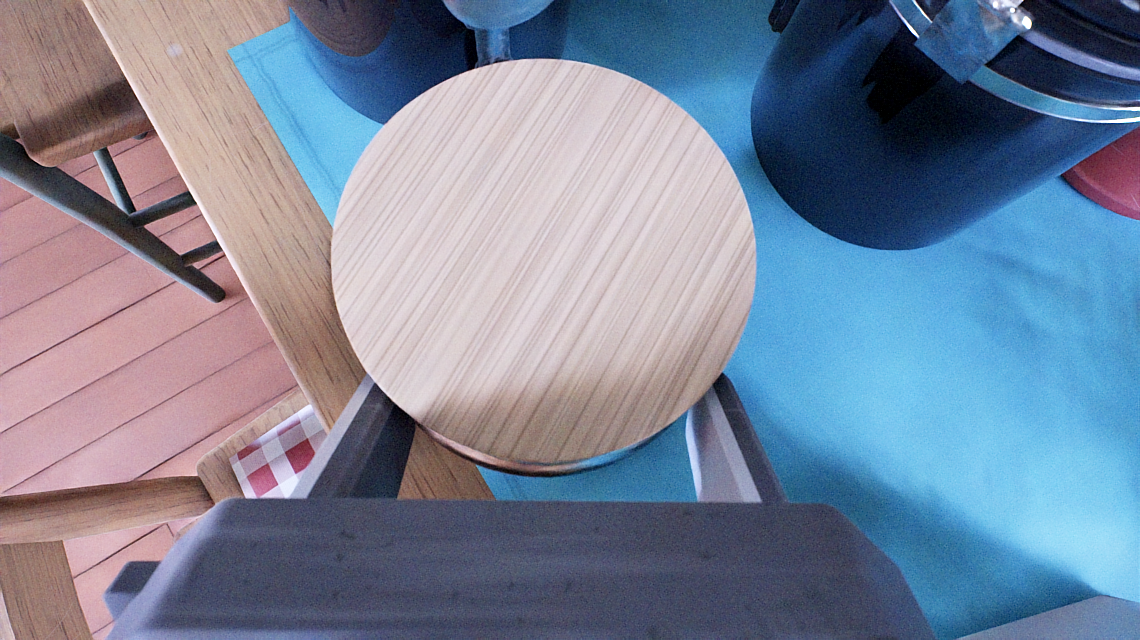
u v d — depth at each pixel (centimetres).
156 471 96.3
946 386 26.9
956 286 28.0
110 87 61.1
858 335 27.2
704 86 29.5
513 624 7.8
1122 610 23.4
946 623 24.8
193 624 7.7
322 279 26.5
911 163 21.3
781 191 27.4
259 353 101.0
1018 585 25.3
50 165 60.8
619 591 8.2
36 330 99.8
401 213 14.2
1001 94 17.2
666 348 13.9
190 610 7.8
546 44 25.6
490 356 13.6
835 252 28.0
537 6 17.4
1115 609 23.6
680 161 14.8
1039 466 26.5
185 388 99.2
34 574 37.8
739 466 12.1
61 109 60.3
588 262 14.2
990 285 28.1
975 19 15.4
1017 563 25.5
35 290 101.2
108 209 71.7
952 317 27.7
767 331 27.0
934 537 25.6
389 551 8.7
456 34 21.6
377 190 14.3
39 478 95.1
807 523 9.2
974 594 25.2
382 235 14.0
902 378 26.9
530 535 9.0
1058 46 15.1
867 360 27.0
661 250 14.3
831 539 9.0
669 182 14.7
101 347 99.8
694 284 14.2
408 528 9.0
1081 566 25.6
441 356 13.5
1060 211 29.1
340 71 24.4
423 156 14.5
